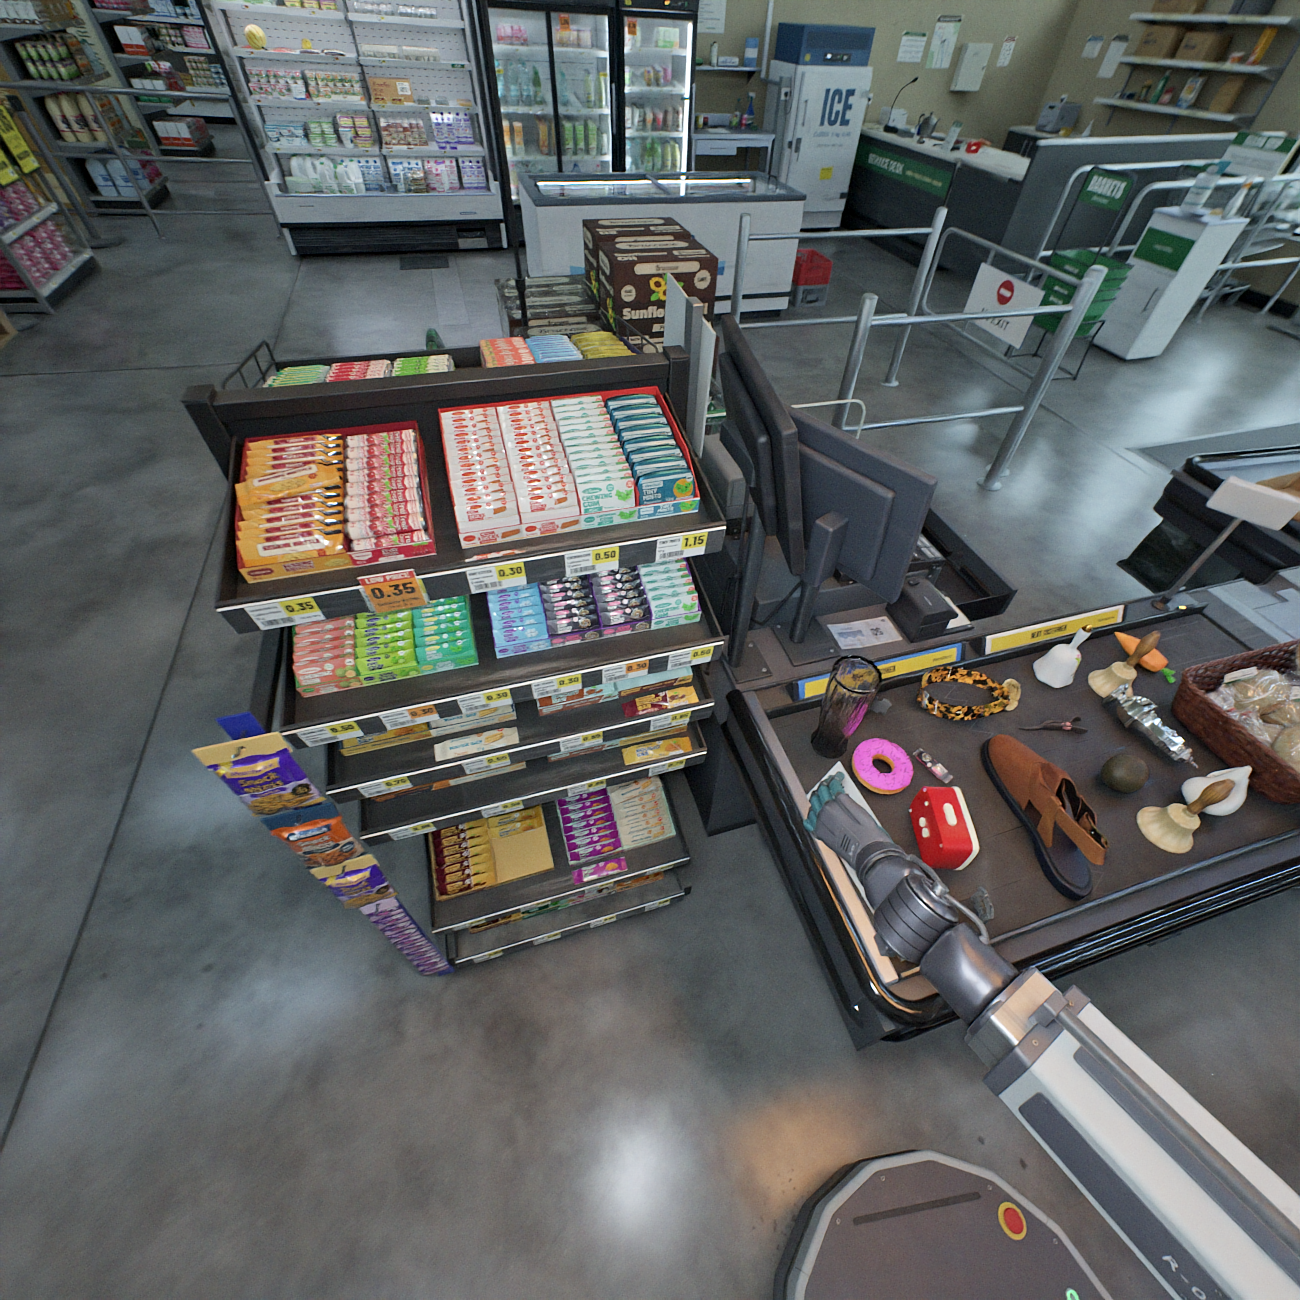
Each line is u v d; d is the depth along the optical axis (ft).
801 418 3.460
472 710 2.808
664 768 3.716
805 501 3.734
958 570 5.680
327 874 3.199
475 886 4.621
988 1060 1.872
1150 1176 1.500
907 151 19.732
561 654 2.984
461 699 2.704
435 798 3.504
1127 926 2.919
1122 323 15.182
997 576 5.232
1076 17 22.208
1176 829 3.229
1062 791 3.329
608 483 2.619
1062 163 16.012
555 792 3.514
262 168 16.740
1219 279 18.150
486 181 19.976
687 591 3.091
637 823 4.957
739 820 5.959
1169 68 19.827
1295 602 4.767
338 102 16.762
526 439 2.733
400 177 17.986
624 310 7.371
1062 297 13.441
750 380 2.816
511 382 2.837
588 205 13.315
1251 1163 1.518
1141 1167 1.513
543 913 5.337
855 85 19.517
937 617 4.127
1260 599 4.775
